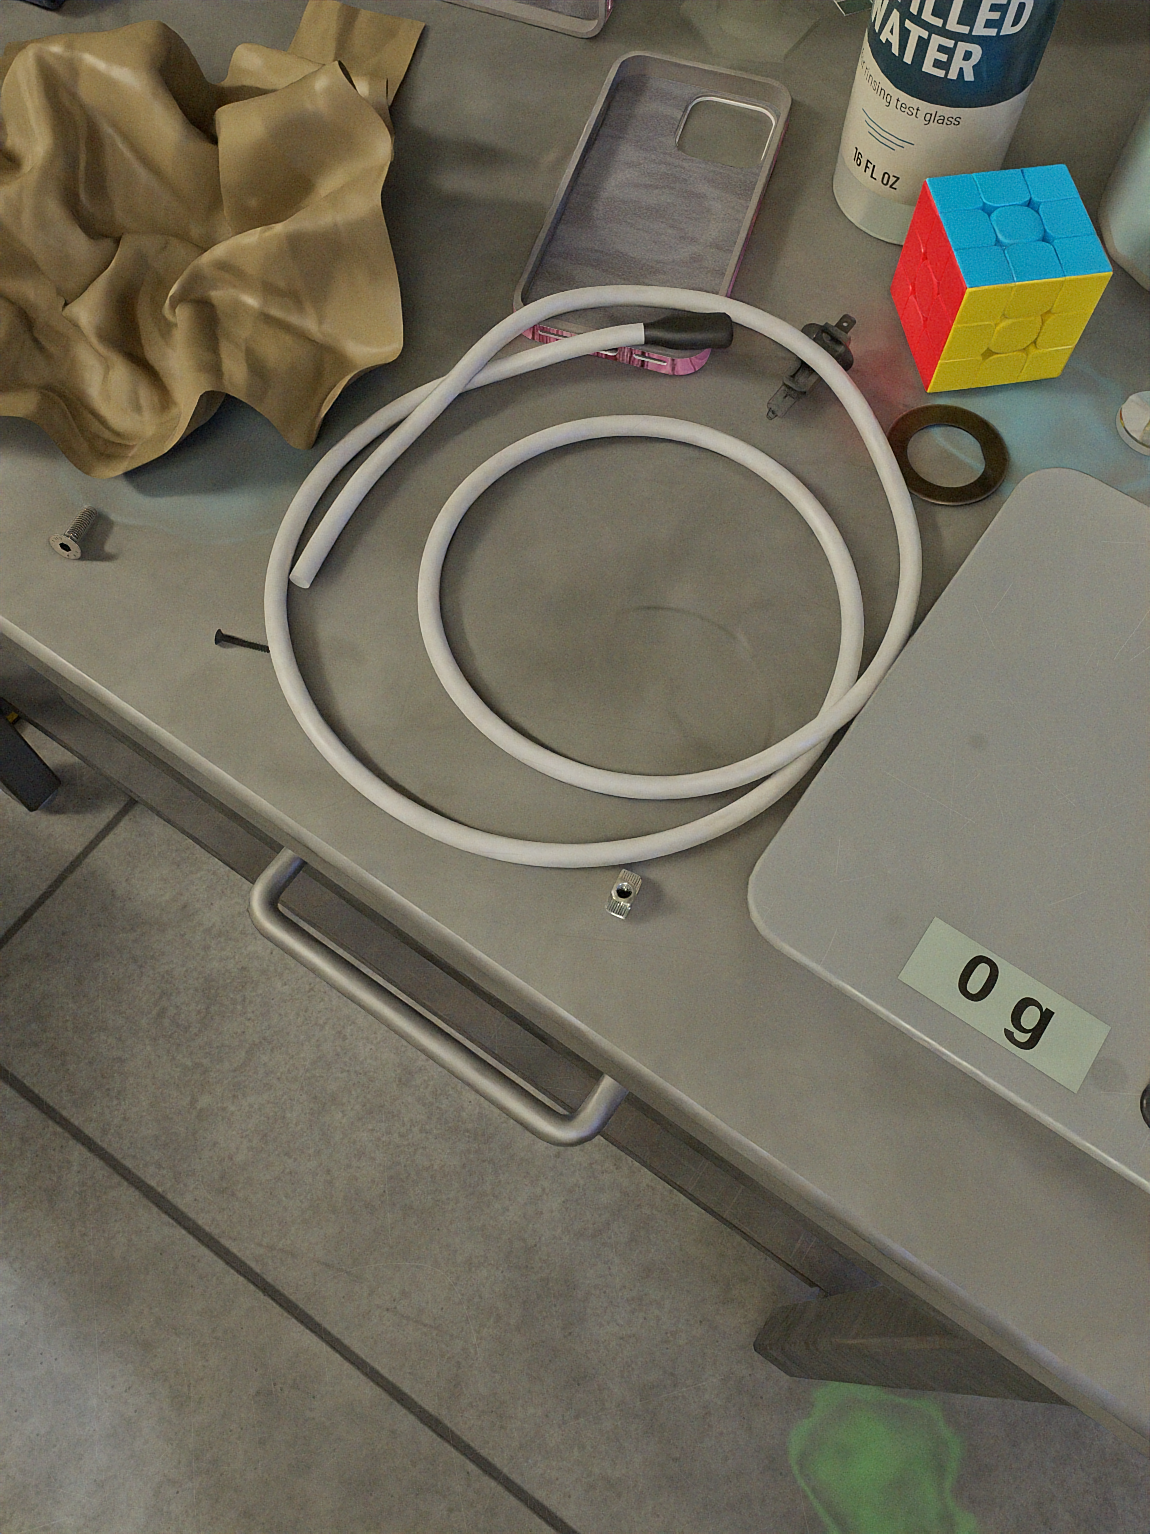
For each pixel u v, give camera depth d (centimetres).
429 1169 122.6
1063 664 43.6
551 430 48.4
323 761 43.5
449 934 41.2
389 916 43.4
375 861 42.1
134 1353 115.6
